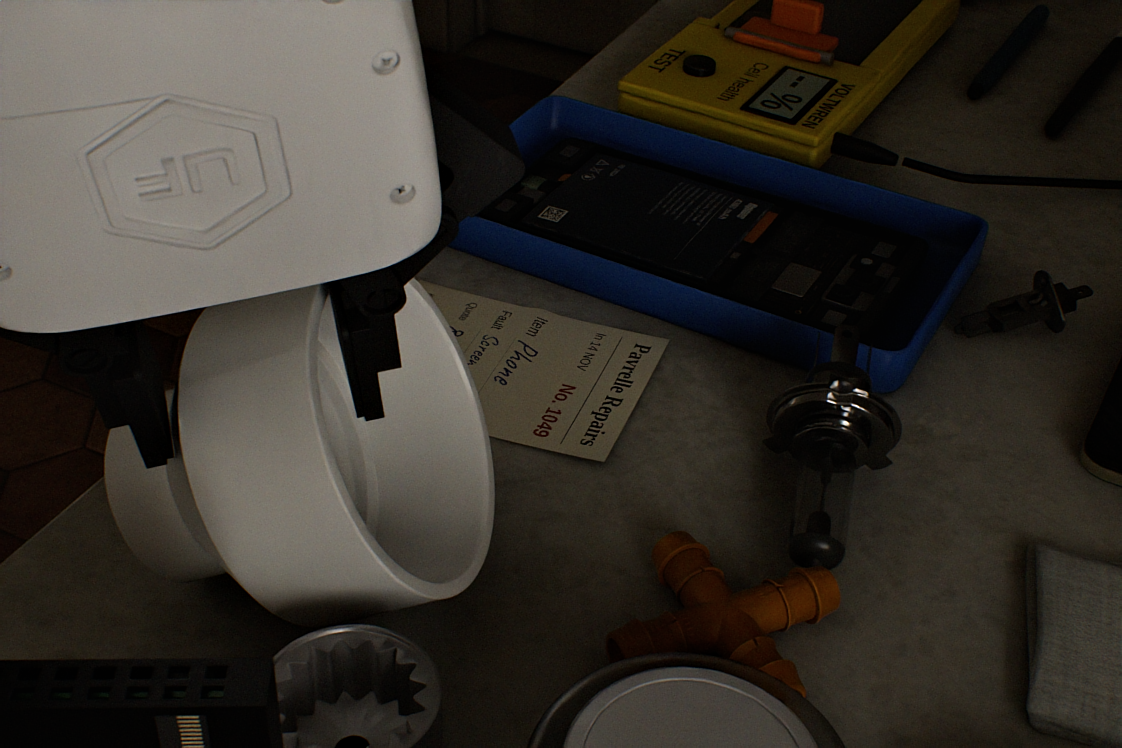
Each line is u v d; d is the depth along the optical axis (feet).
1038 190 2.098
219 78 0.887
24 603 1.405
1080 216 2.046
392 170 0.991
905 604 1.448
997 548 1.516
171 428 1.269
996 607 1.450
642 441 1.629
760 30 2.252
